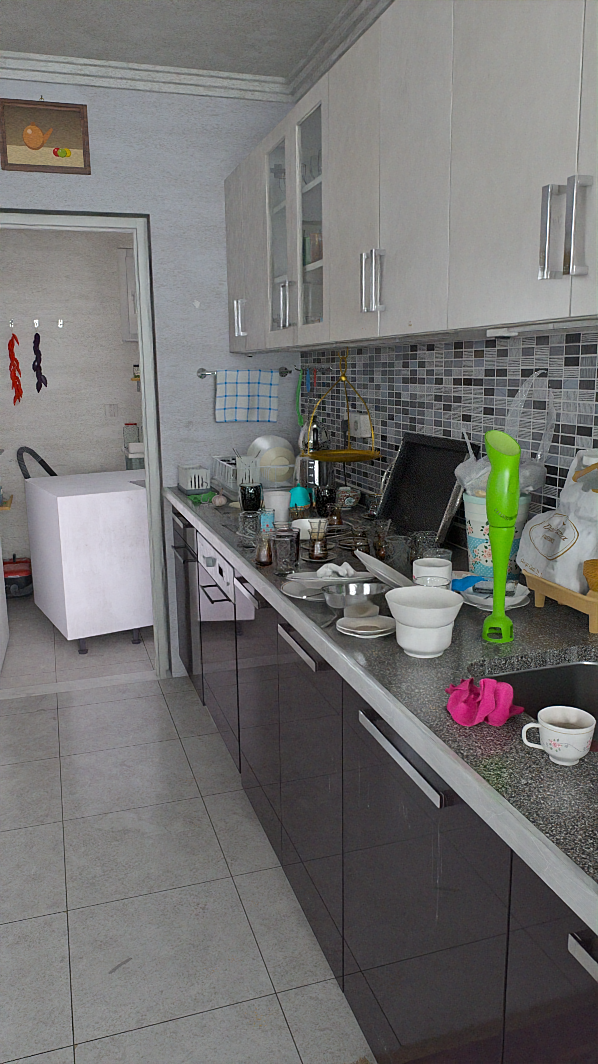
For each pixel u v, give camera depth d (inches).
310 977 72.80
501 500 55.89
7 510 205.28
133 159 126.30
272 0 101.35
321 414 132.27
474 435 85.42
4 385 199.45
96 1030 67.20
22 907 82.90
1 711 131.15
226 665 102.47
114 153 125.28
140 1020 68.20
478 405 84.16
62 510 149.03
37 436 204.16
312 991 71.14
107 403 207.99
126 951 76.40
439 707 47.08
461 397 87.47
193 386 135.97
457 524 90.18
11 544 207.16
